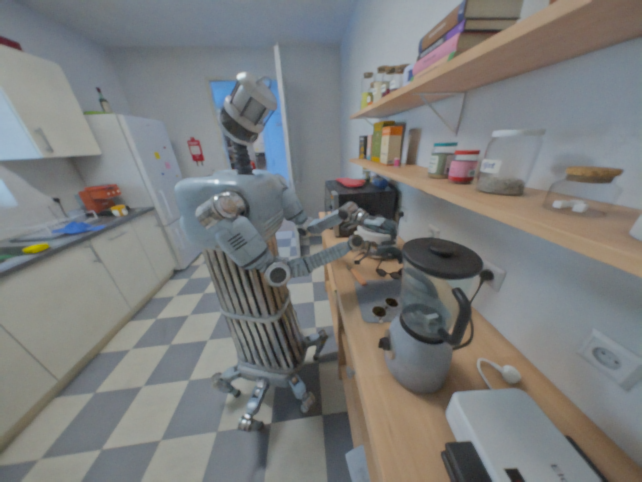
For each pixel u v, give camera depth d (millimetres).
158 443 1075
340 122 2944
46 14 1778
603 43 357
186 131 2805
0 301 1062
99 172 1979
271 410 1190
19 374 1109
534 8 485
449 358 461
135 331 1742
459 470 327
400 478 370
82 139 1728
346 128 2586
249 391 1286
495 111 601
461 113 728
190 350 1561
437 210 905
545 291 508
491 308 667
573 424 430
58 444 1086
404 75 790
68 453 1052
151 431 1122
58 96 1580
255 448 1044
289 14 1912
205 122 2785
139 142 1973
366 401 481
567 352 473
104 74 2321
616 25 297
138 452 1046
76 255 1423
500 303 633
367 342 622
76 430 1138
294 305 1953
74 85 2000
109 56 2400
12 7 1599
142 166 1998
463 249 412
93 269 1526
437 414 454
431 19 847
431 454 397
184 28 2069
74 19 1860
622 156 369
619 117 369
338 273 952
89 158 1920
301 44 2504
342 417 1148
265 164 7414
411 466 383
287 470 970
